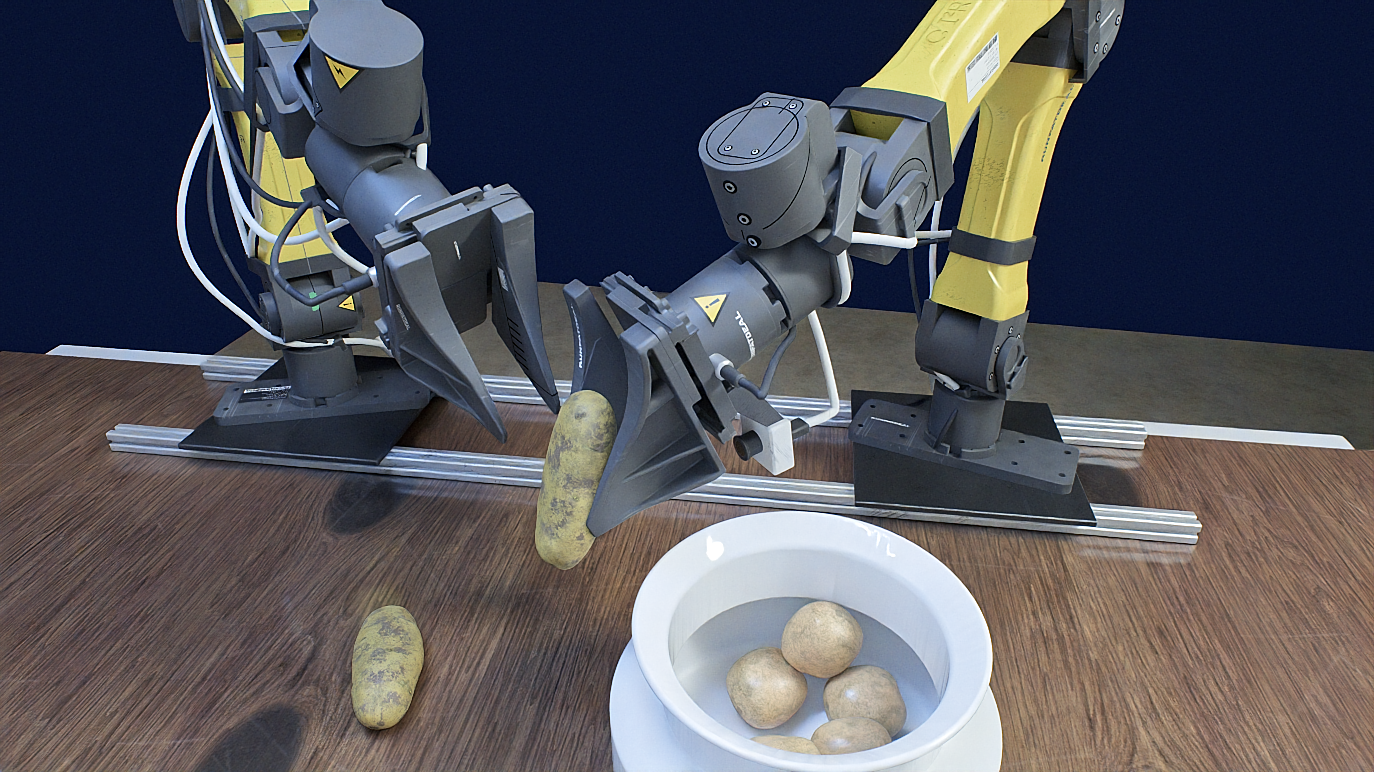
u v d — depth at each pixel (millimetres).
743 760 432
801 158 443
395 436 841
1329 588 699
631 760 470
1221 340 2802
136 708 592
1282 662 631
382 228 494
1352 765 556
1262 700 601
